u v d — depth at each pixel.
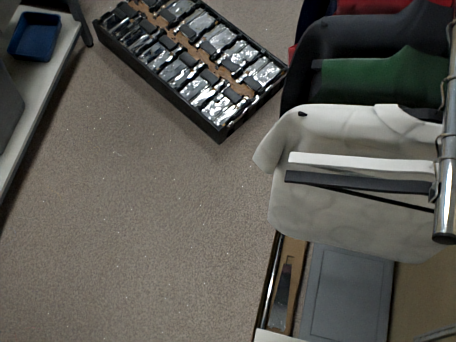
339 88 0.954
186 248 2.350
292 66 1.117
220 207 2.430
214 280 2.284
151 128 2.623
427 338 1.501
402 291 1.934
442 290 1.515
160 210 2.433
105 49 2.846
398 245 1.353
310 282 2.023
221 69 2.600
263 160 1.072
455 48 0.745
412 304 1.774
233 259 2.322
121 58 2.783
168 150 2.567
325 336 1.931
